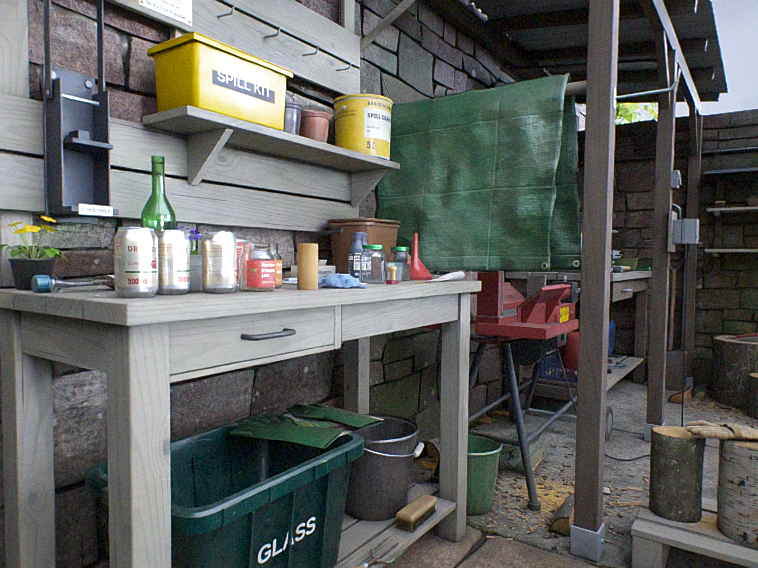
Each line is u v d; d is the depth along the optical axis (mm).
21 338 1071
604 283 1636
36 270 1053
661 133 2721
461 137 1885
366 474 1611
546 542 1789
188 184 1432
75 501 1285
